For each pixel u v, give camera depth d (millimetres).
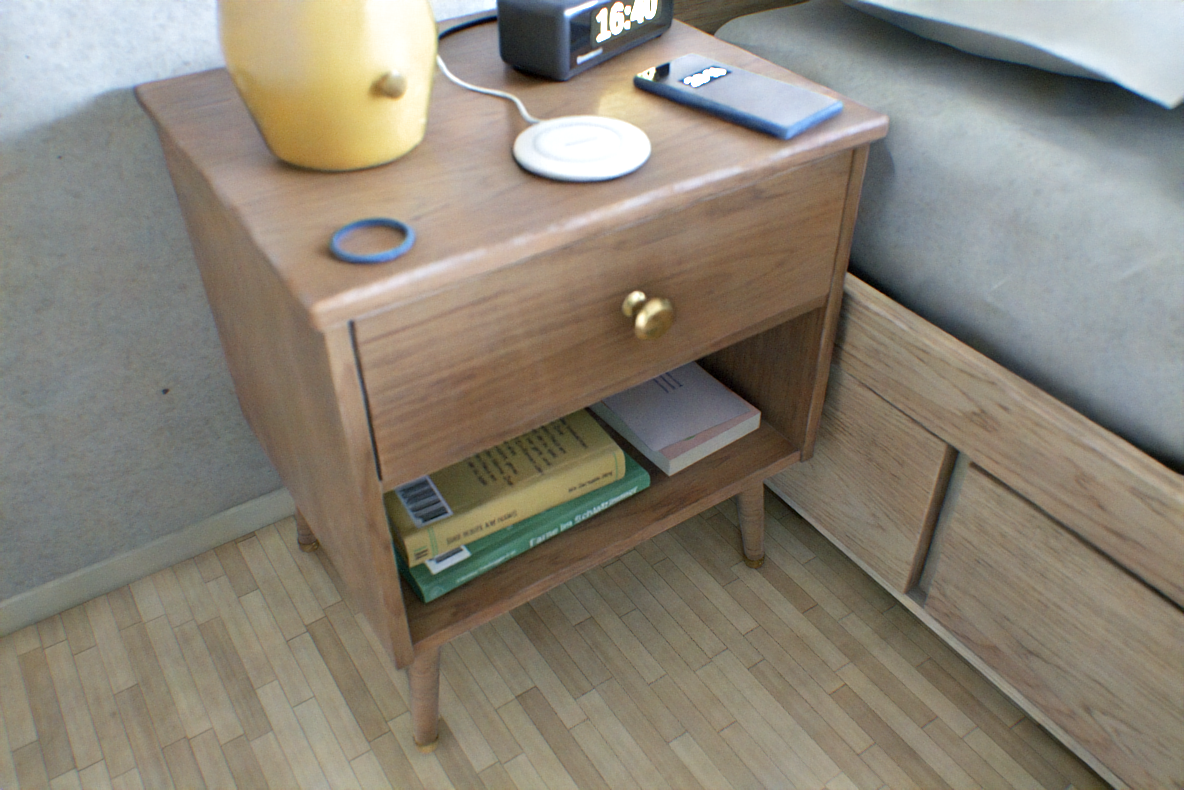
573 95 773
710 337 774
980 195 783
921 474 880
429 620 794
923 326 832
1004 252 785
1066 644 808
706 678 969
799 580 1064
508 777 890
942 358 809
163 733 927
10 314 860
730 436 951
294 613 1034
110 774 895
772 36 959
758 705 945
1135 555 720
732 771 893
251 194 649
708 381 996
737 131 720
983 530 840
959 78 860
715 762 900
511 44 794
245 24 605
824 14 1001
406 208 633
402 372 619
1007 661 873
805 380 905
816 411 920
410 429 648
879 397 891
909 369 846
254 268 678
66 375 916
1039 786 881
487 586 821
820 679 967
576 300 671
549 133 696
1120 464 704
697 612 1032
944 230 827
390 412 631
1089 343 749
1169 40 715
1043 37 755
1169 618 715
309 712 943
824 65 907
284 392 754
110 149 835
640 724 930
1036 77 860
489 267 601
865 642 1001
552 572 832
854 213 794
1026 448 769
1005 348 818
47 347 893
